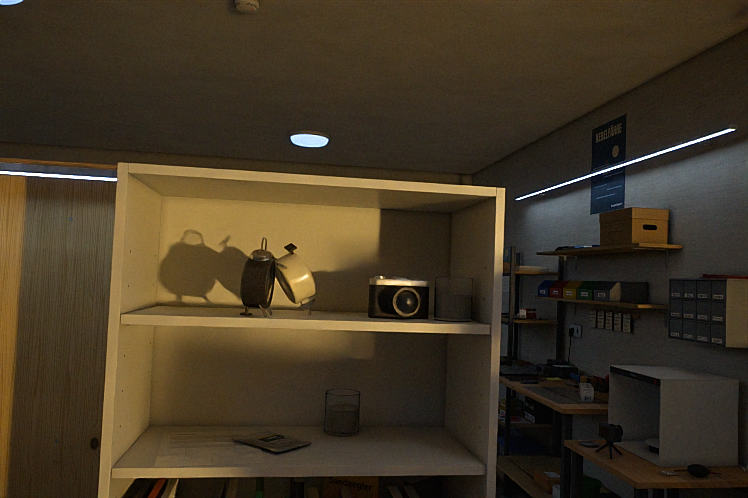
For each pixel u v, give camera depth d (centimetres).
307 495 122.3
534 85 372.3
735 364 277.8
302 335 141.6
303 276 118.5
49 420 135.0
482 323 121.9
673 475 250.5
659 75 345.5
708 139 302.7
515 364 483.4
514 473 389.1
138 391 123.4
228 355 138.8
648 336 344.1
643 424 306.2
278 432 134.0
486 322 119.6
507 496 432.0
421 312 126.8
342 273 143.6
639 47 307.6
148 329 130.1
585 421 409.3
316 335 142.1
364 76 368.5
